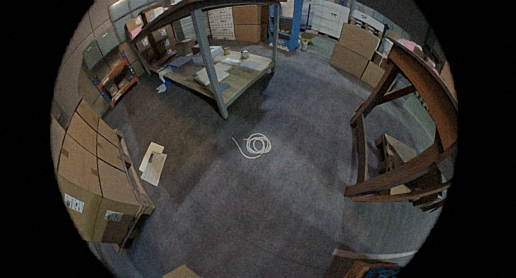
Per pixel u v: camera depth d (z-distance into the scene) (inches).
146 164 29.81
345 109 40.94
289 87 47.92
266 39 89.52
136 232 14.98
